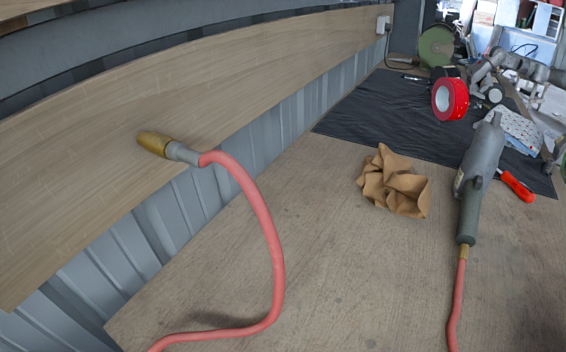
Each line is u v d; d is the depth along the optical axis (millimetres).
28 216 200
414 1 1550
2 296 177
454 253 388
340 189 528
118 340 284
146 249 453
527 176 532
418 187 437
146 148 290
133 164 306
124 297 425
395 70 1185
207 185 567
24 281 199
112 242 384
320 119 772
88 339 358
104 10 225
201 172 540
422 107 840
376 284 358
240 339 300
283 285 266
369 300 339
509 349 251
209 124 410
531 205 456
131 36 264
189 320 318
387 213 470
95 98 241
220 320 321
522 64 688
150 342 288
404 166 496
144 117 303
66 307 327
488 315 296
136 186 318
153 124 318
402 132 704
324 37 678
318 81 920
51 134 208
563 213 427
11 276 186
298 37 565
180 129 361
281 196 516
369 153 626
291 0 518
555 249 361
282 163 603
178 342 292
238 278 374
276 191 528
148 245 456
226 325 315
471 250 389
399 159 505
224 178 626
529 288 315
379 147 513
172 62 315
